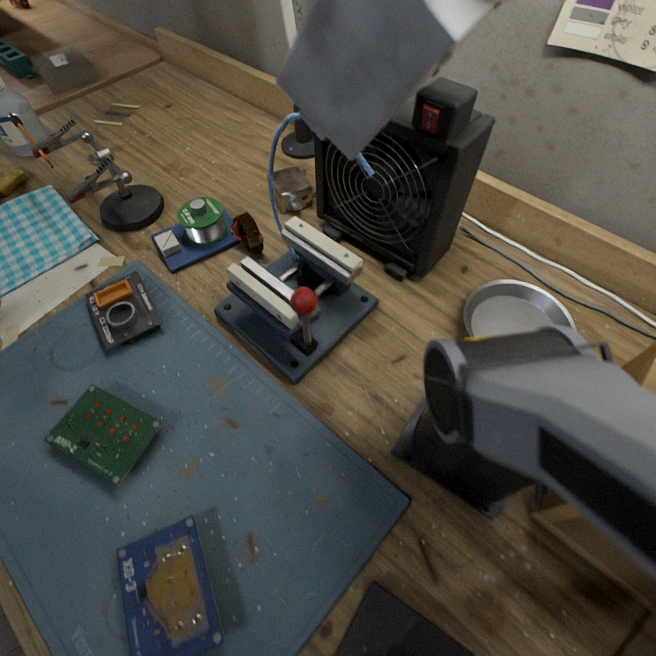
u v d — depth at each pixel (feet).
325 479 1.057
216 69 2.164
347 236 1.571
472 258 1.493
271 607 0.902
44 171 1.868
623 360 1.240
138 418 1.120
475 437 0.615
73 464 1.092
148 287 1.439
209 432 1.135
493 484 0.938
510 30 1.176
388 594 0.887
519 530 0.985
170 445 1.117
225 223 1.580
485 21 1.207
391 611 0.868
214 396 1.197
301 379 1.220
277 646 0.862
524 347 0.711
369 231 1.461
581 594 0.908
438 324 1.332
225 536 0.986
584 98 1.156
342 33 0.577
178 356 1.276
